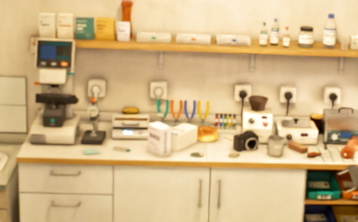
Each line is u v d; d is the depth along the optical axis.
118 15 4.110
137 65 4.187
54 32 3.946
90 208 3.784
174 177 3.796
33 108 4.177
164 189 3.805
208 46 4.005
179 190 3.815
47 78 3.779
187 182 3.810
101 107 4.220
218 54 4.225
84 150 3.778
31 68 4.123
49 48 3.824
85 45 3.902
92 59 4.150
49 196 3.745
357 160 3.922
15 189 3.926
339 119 4.090
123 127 3.998
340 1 4.232
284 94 4.261
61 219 3.781
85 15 4.089
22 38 4.079
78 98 3.927
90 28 3.958
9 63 4.103
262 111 4.089
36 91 4.156
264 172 3.844
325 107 4.370
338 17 4.253
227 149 3.953
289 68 4.291
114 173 3.755
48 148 3.794
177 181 3.802
